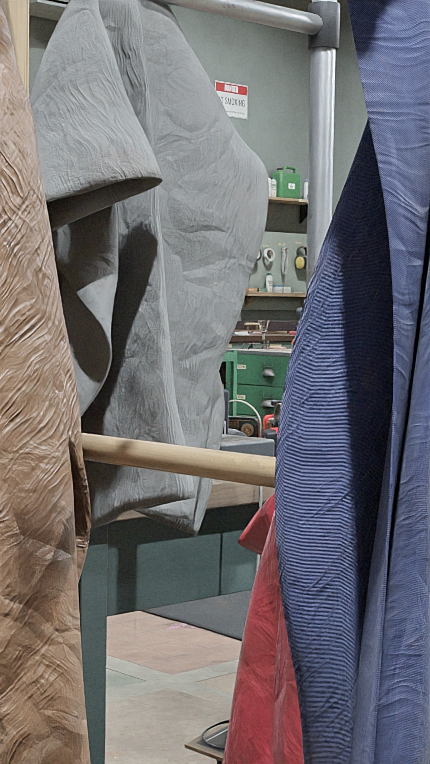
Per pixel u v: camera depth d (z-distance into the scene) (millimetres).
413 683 831
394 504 896
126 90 1619
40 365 1281
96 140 1506
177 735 3598
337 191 11352
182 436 1533
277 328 11287
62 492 1285
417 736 823
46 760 1269
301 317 921
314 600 907
